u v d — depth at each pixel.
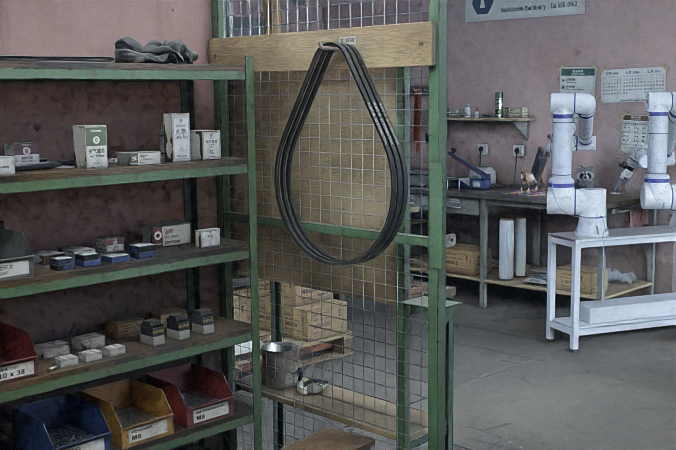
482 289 7.010
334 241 3.385
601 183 7.088
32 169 2.857
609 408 4.776
